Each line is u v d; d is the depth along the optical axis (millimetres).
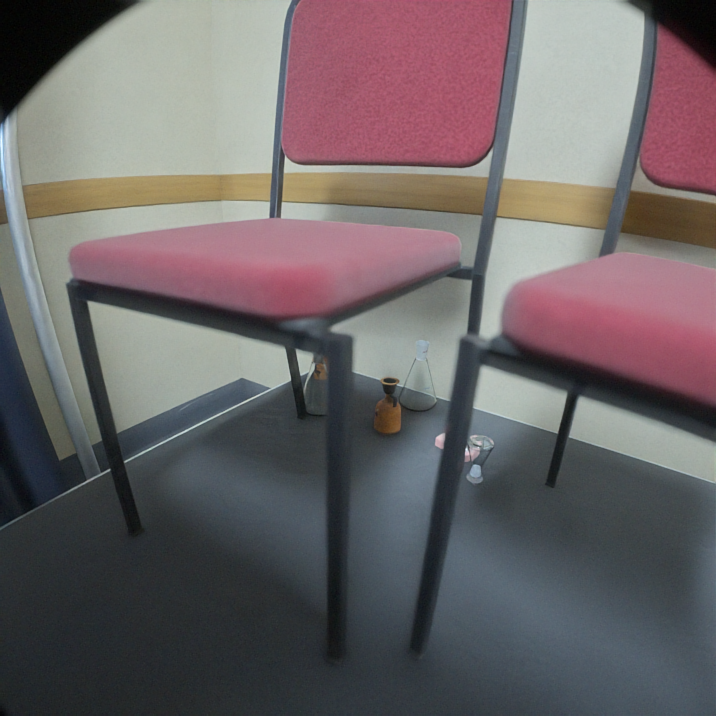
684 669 503
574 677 503
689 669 503
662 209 760
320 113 672
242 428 1001
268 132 1180
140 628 538
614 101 728
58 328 1073
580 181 825
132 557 644
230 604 584
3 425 833
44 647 492
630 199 784
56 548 644
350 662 519
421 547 695
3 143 640
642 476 888
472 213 971
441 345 1164
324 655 526
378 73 609
